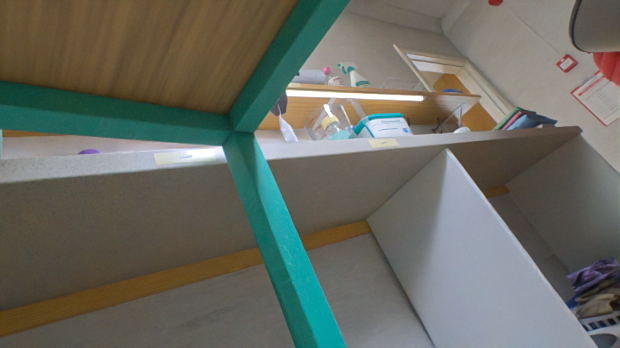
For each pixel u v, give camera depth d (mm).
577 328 706
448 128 1957
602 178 1461
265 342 833
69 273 635
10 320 642
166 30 356
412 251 1044
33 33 306
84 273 660
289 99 1199
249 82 456
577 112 2293
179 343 754
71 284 676
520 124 1462
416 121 1780
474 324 896
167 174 504
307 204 845
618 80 1975
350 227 1150
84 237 554
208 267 863
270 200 440
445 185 928
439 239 960
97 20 320
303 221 942
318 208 904
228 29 385
